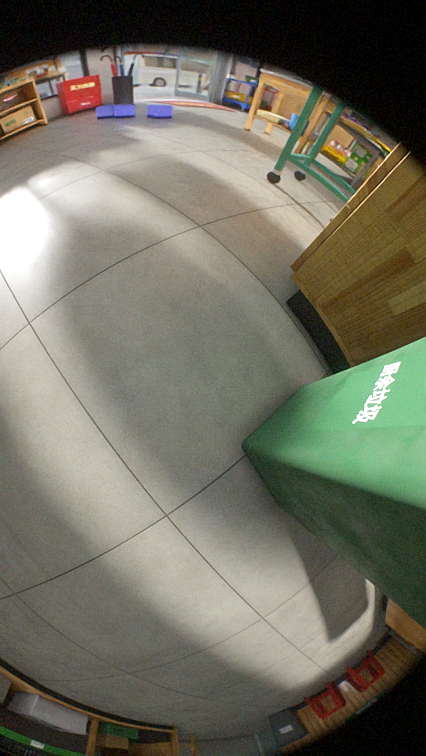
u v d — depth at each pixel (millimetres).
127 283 472
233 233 484
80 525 446
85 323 467
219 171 507
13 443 453
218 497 450
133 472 452
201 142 530
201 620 431
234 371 463
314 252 281
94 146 523
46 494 448
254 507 449
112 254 477
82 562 441
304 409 326
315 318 414
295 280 383
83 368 462
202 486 451
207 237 482
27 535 443
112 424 457
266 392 461
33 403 458
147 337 466
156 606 434
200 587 438
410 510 61
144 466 453
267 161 529
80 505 448
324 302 350
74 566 440
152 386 461
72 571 439
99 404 458
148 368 462
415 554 50
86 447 454
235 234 484
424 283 95
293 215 497
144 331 466
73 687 396
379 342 265
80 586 436
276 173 436
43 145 538
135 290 471
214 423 458
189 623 430
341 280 270
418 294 119
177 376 462
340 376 298
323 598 428
